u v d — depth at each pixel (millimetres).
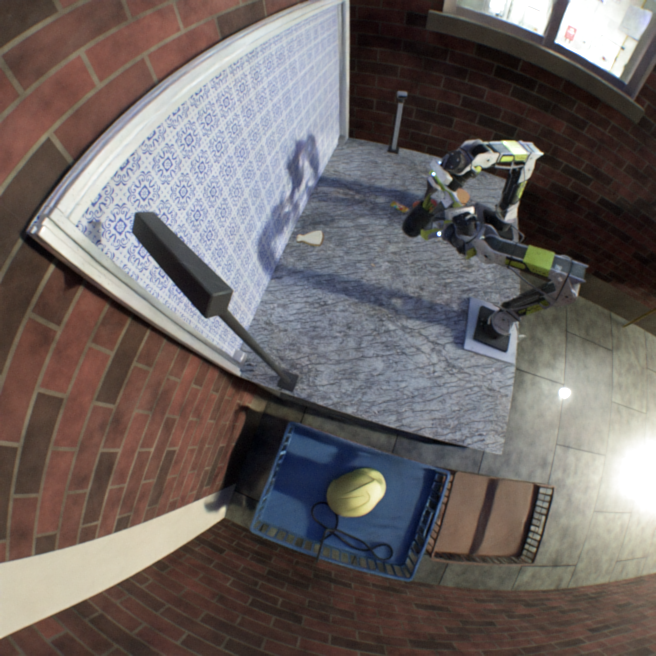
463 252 758
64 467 402
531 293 729
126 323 529
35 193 254
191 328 613
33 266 291
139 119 298
